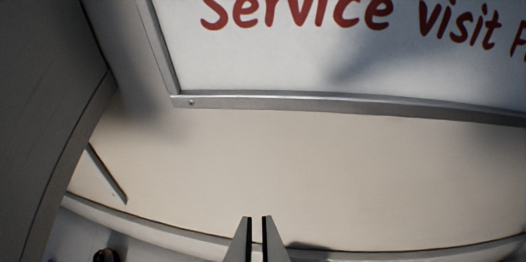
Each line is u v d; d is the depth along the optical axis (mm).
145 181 395
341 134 242
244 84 212
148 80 249
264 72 200
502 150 194
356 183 285
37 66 153
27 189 145
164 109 272
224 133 276
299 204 336
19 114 138
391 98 184
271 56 190
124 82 258
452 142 212
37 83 155
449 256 344
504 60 127
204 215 421
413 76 169
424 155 233
